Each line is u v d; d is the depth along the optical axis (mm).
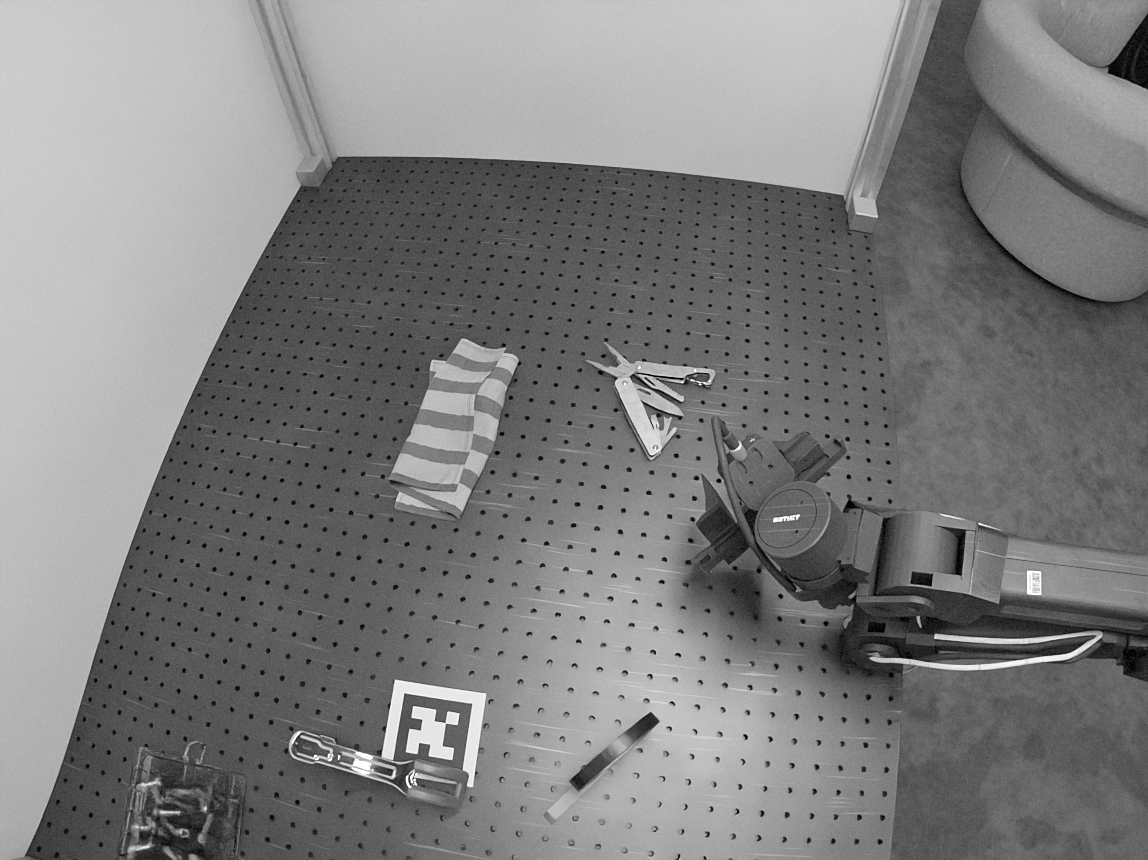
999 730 1274
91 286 638
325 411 846
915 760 1264
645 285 923
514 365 845
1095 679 1302
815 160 963
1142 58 2073
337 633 704
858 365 850
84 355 644
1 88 471
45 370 586
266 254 988
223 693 669
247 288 955
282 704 664
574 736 647
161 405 800
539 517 764
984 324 1816
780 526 491
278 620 711
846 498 761
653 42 841
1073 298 1867
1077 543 1474
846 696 657
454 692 672
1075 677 1311
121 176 648
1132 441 1607
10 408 542
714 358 861
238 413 846
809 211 990
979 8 1573
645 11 800
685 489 775
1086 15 1619
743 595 712
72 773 613
